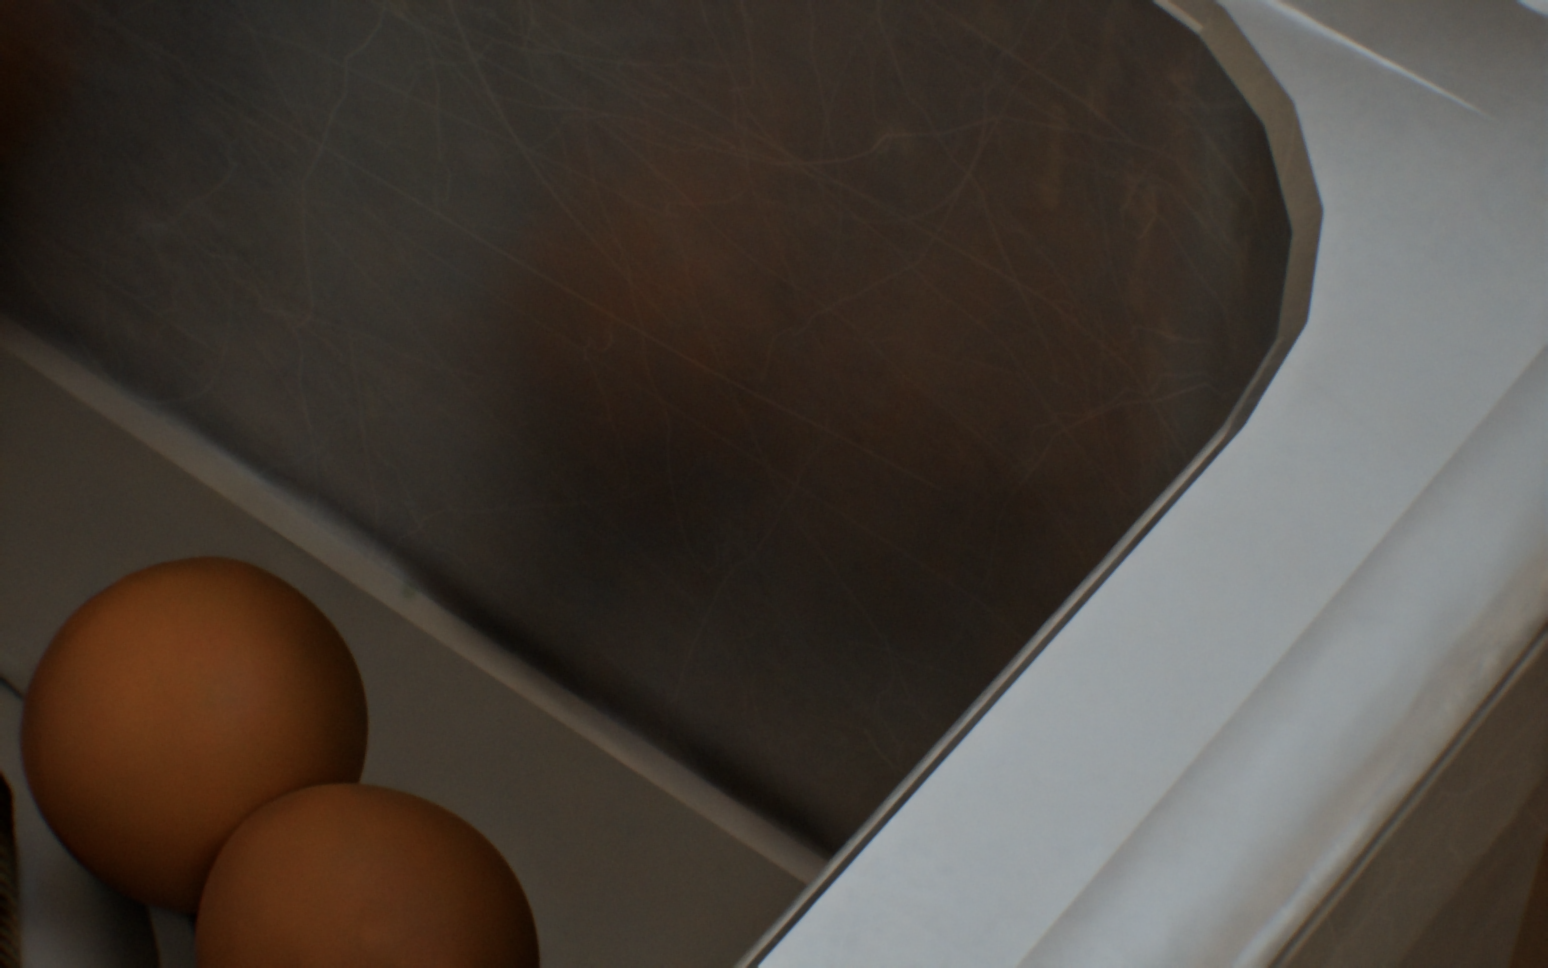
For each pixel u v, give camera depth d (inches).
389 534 25.98
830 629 23.37
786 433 22.44
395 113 22.97
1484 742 16.52
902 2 19.58
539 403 23.87
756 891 24.77
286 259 24.71
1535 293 17.21
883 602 22.85
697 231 21.81
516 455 24.39
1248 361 18.50
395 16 22.38
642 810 25.12
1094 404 20.43
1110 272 19.74
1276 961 15.46
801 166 20.88
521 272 23.14
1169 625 16.20
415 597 26.00
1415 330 17.09
